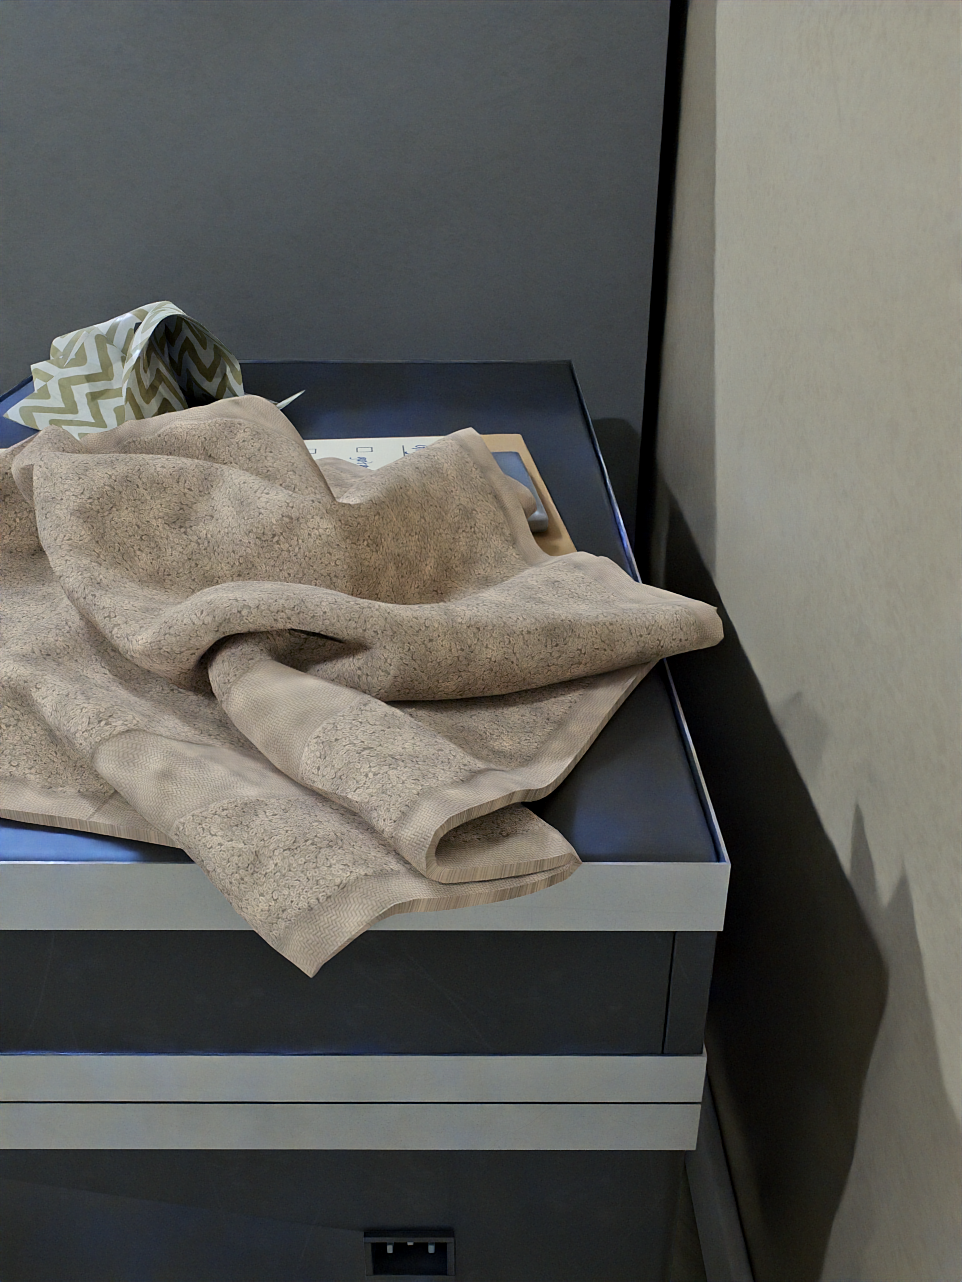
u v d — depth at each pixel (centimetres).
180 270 87.7
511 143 83.7
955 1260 35.5
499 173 84.6
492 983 33.2
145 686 37.2
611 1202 37.4
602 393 92.0
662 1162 36.6
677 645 39.9
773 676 57.6
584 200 85.5
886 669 41.6
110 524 39.3
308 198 85.4
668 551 89.5
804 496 52.1
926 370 37.9
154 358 66.6
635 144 83.7
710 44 73.5
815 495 50.4
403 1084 34.9
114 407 67.6
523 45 80.9
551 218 86.0
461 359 90.8
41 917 32.0
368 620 34.1
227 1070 34.6
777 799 56.8
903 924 39.9
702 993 33.4
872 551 43.1
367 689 35.4
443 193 85.3
